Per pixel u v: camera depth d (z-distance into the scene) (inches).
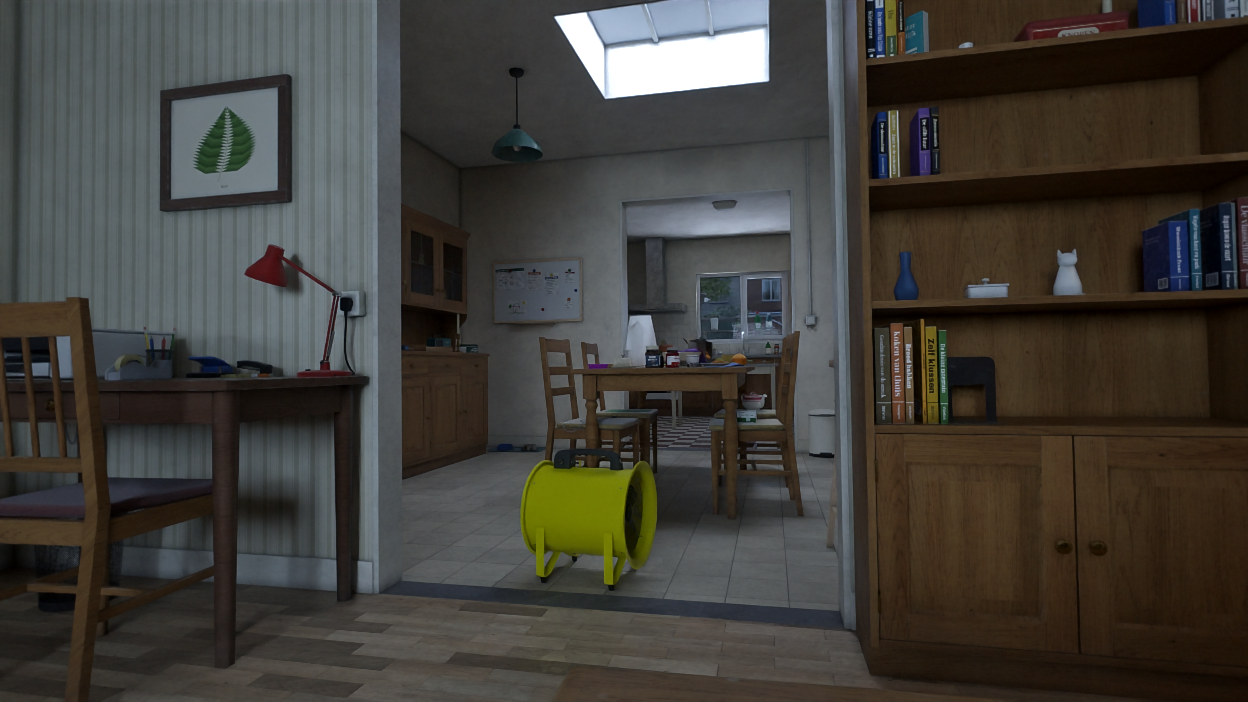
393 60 94.85
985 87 70.27
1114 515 58.97
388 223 92.84
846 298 76.22
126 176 100.52
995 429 61.07
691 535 117.50
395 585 92.33
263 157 94.27
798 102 195.99
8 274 103.68
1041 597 60.04
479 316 253.16
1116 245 69.27
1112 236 69.37
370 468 89.84
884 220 74.58
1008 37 72.09
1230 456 56.82
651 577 94.42
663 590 88.90
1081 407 69.67
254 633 76.09
